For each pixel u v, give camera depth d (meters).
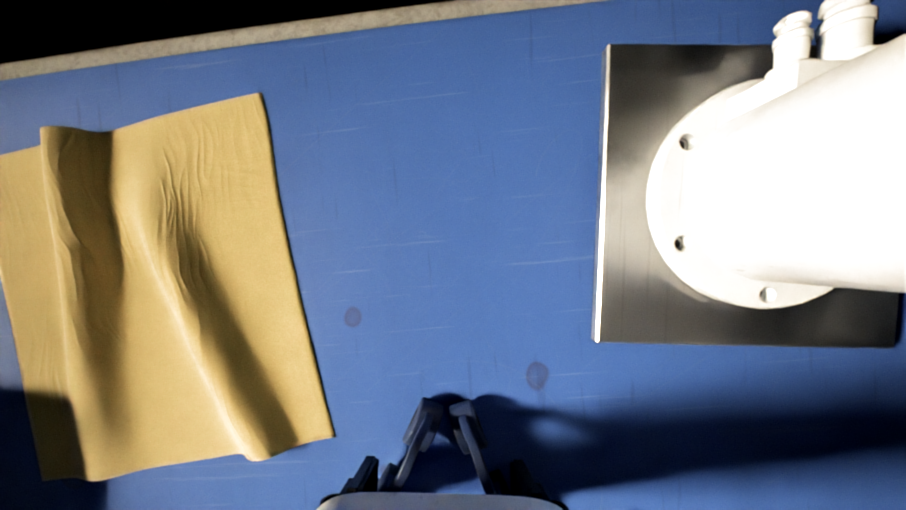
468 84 0.185
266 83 0.190
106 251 0.195
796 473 0.187
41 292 0.202
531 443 0.193
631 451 0.191
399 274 0.192
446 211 0.189
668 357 0.187
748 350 0.185
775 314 0.175
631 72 0.173
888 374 0.182
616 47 0.173
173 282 0.183
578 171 0.185
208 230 0.195
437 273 0.191
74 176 0.186
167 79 0.193
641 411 0.190
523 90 0.184
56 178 0.182
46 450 0.207
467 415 0.177
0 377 0.207
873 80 0.094
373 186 0.190
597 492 0.193
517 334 0.191
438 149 0.188
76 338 0.187
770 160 0.121
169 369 0.201
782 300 0.165
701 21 0.178
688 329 0.178
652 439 0.190
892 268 0.098
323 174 0.191
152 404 0.202
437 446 0.196
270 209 0.193
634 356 0.188
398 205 0.190
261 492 0.202
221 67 0.191
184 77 0.192
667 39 0.179
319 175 0.191
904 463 0.184
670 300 0.177
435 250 0.190
